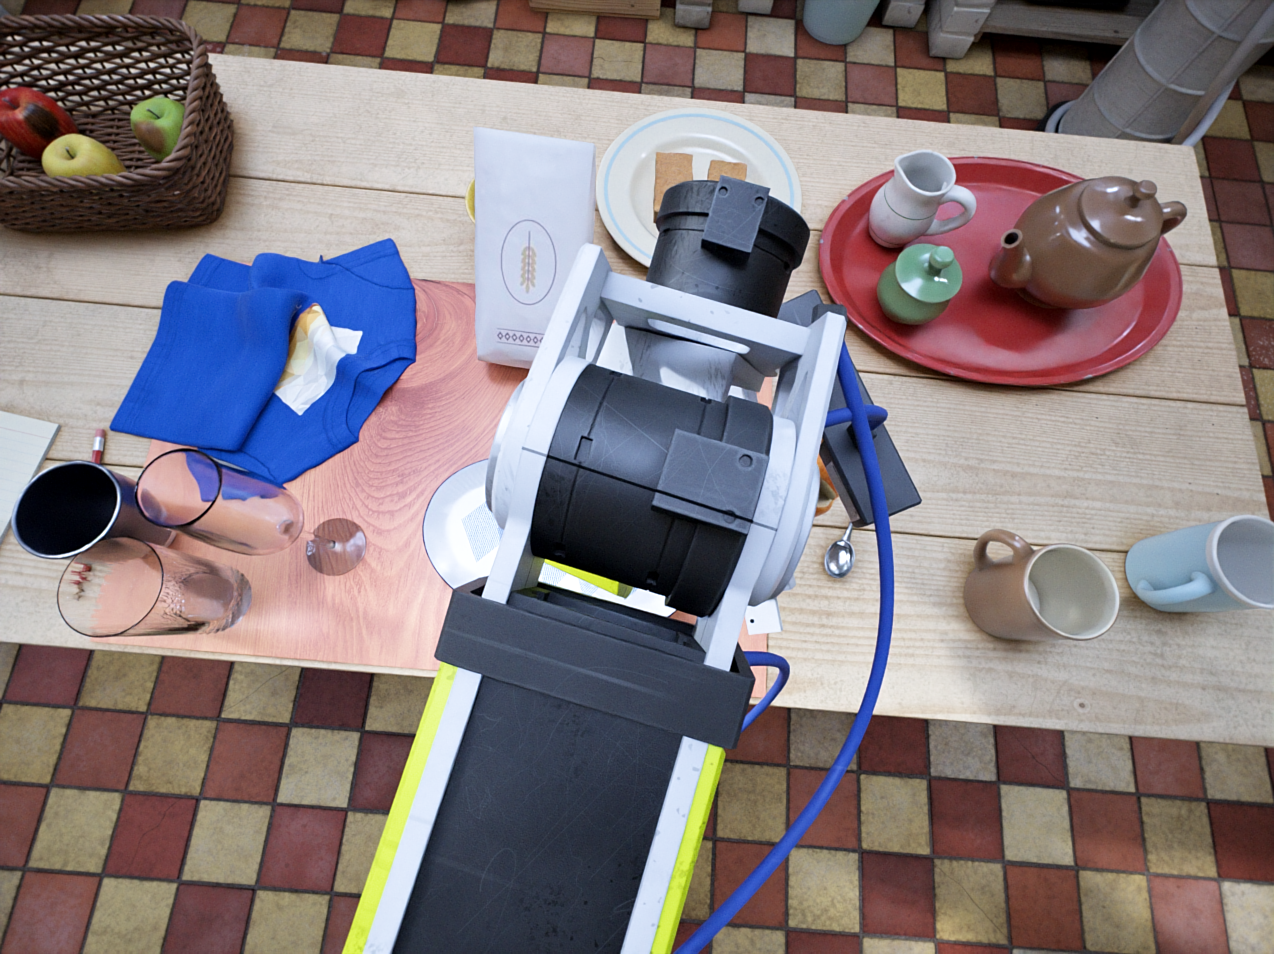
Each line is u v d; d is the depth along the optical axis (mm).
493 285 530
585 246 160
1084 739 1294
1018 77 1779
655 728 140
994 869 1222
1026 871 1223
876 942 1181
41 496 490
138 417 591
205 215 643
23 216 616
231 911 1157
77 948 1134
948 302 612
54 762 1215
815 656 559
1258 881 1235
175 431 586
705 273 213
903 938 1187
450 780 139
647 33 1775
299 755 1233
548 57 1738
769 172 678
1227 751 1297
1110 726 551
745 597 141
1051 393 639
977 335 652
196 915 1154
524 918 135
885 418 246
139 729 1237
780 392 200
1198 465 623
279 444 588
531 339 554
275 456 584
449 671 140
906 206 613
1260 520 510
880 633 242
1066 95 1767
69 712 1240
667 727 137
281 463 582
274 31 1729
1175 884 1226
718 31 1786
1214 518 608
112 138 674
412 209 672
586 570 157
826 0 1672
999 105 1749
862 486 288
